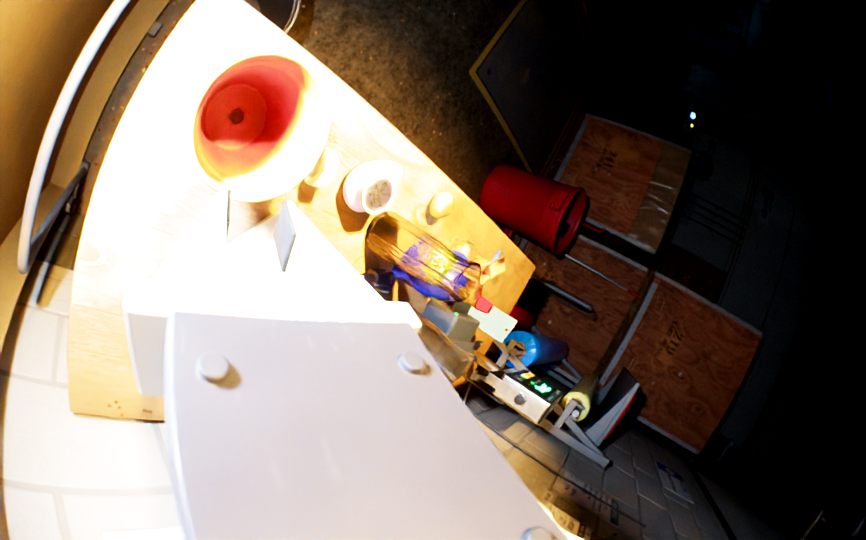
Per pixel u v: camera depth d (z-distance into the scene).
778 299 4.310
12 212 0.238
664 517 0.890
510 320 0.947
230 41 0.263
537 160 2.977
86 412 0.246
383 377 0.067
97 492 0.177
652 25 4.368
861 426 1.805
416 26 1.378
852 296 3.090
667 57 6.419
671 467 1.654
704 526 0.860
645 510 0.920
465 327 0.830
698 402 2.073
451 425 0.064
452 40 1.585
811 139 4.100
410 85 1.555
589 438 1.180
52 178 0.482
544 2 1.956
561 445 1.327
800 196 4.264
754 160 5.040
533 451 1.142
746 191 5.090
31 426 0.143
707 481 1.591
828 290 3.559
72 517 0.112
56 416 0.200
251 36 0.279
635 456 1.603
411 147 0.564
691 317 2.303
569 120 3.148
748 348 1.945
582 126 3.207
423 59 1.523
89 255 0.227
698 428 2.001
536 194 2.229
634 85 4.643
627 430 2.209
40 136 0.281
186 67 0.240
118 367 0.291
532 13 1.930
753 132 4.896
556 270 3.028
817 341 3.528
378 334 0.079
